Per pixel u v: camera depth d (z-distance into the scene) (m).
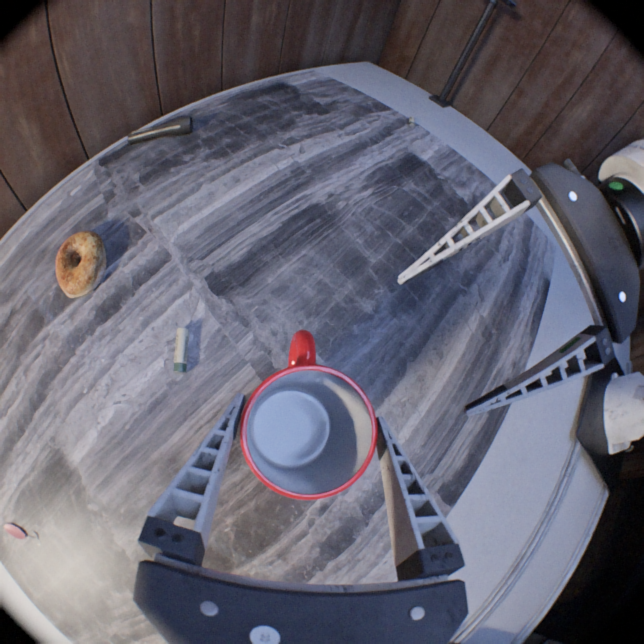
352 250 0.386
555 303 0.450
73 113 0.288
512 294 0.422
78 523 0.196
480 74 0.618
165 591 0.051
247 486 0.263
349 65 0.685
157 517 0.080
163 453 0.258
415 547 0.089
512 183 0.131
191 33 0.329
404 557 0.092
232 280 0.340
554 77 0.423
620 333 0.101
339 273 0.369
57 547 0.169
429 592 0.064
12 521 0.152
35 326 0.265
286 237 0.375
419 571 0.078
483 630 0.203
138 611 0.166
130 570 0.192
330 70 0.637
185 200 0.371
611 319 0.106
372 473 0.289
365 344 0.341
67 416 0.242
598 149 0.479
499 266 0.438
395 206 0.434
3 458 0.186
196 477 0.105
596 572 0.935
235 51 0.450
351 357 0.333
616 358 0.420
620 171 0.091
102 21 0.165
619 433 0.309
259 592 0.060
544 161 0.692
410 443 0.308
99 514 0.211
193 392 0.287
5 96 0.123
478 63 0.586
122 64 0.286
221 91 0.543
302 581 0.230
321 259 0.372
